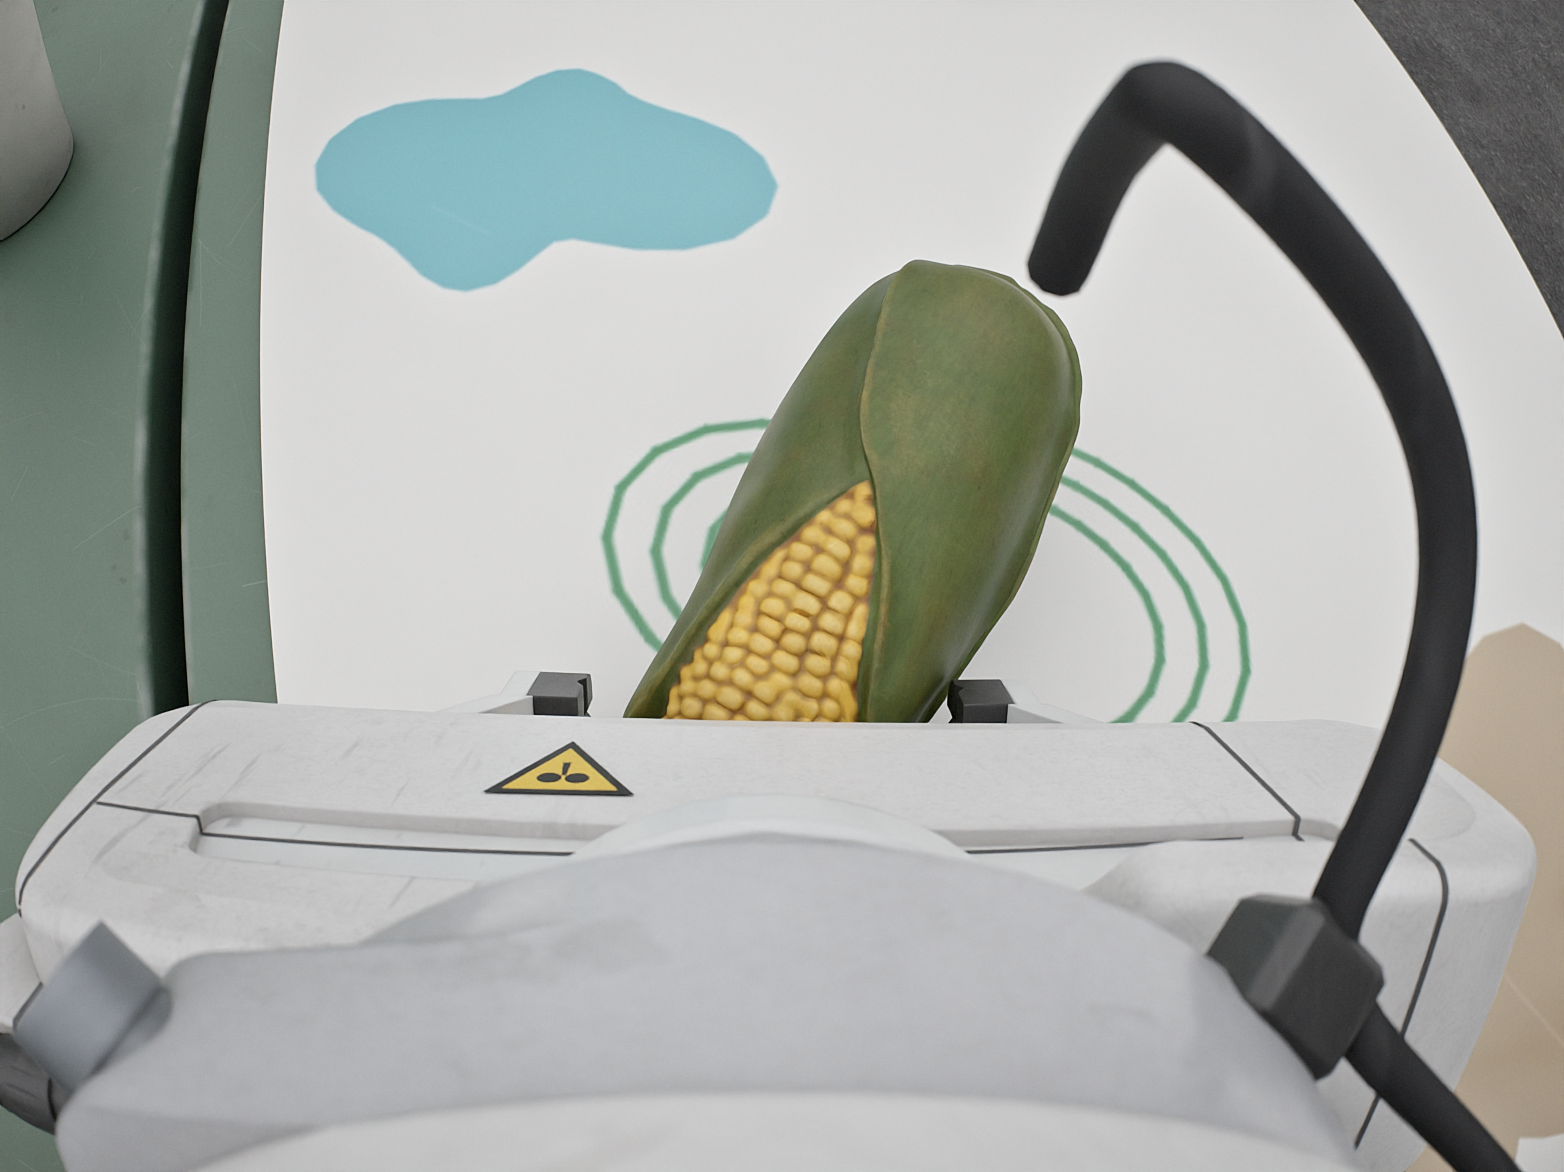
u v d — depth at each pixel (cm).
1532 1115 21.3
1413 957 9.9
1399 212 30.8
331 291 27.9
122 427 26.5
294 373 27.0
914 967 5.4
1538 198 128.3
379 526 25.7
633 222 28.9
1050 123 30.9
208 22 33.3
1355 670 25.5
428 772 14.3
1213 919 9.7
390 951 5.8
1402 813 6.6
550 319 27.8
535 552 25.6
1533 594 26.5
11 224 28.3
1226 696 25.1
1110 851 13.1
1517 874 10.0
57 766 23.4
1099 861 12.8
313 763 14.4
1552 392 28.9
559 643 24.9
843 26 31.9
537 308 27.9
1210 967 6.7
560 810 13.5
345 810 13.2
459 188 29.2
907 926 5.8
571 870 6.5
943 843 10.9
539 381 27.1
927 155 30.2
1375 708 25.2
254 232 28.8
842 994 5.1
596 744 15.5
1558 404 28.8
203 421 26.7
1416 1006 10.1
